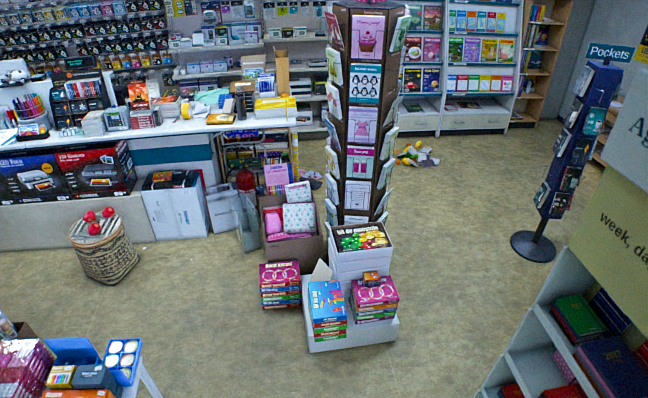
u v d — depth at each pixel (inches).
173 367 86.47
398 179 154.82
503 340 92.38
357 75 74.64
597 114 88.00
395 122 90.54
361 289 87.85
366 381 84.45
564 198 104.27
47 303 100.53
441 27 166.76
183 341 92.59
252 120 105.02
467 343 92.13
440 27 166.13
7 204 107.59
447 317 98.97
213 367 86.94
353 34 70.06
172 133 100.81
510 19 168.32
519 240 121.90
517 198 144.06
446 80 170.52
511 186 151.05
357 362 88.56
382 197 99.45
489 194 146.25
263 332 95.51
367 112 78.94
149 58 155.61
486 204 140.79
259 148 130.70
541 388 51.45
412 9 161.68
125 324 96.06
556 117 210.74
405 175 157.36
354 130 82.26
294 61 170.71
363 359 89.21
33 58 146.57
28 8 140.54
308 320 89.95
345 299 95.24
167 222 119.86
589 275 47.12
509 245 121.91
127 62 154.11
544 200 107.76
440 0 160.55
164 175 114.60
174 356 88.94
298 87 167.66
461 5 163.56
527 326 52.40
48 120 103.03
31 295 102.66
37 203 108.57
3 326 60.52
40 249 119.10
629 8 153.14
